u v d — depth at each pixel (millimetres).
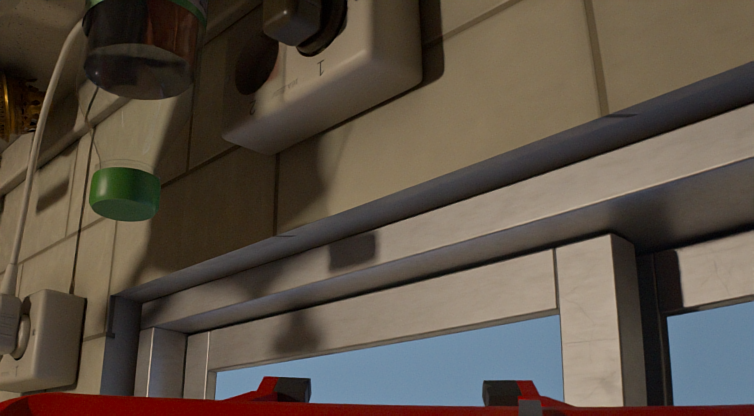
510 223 340
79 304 628
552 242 351
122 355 594
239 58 445
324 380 474
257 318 539
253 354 526
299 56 393
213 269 513
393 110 382
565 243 351
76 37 664
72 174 729
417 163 360
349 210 395
